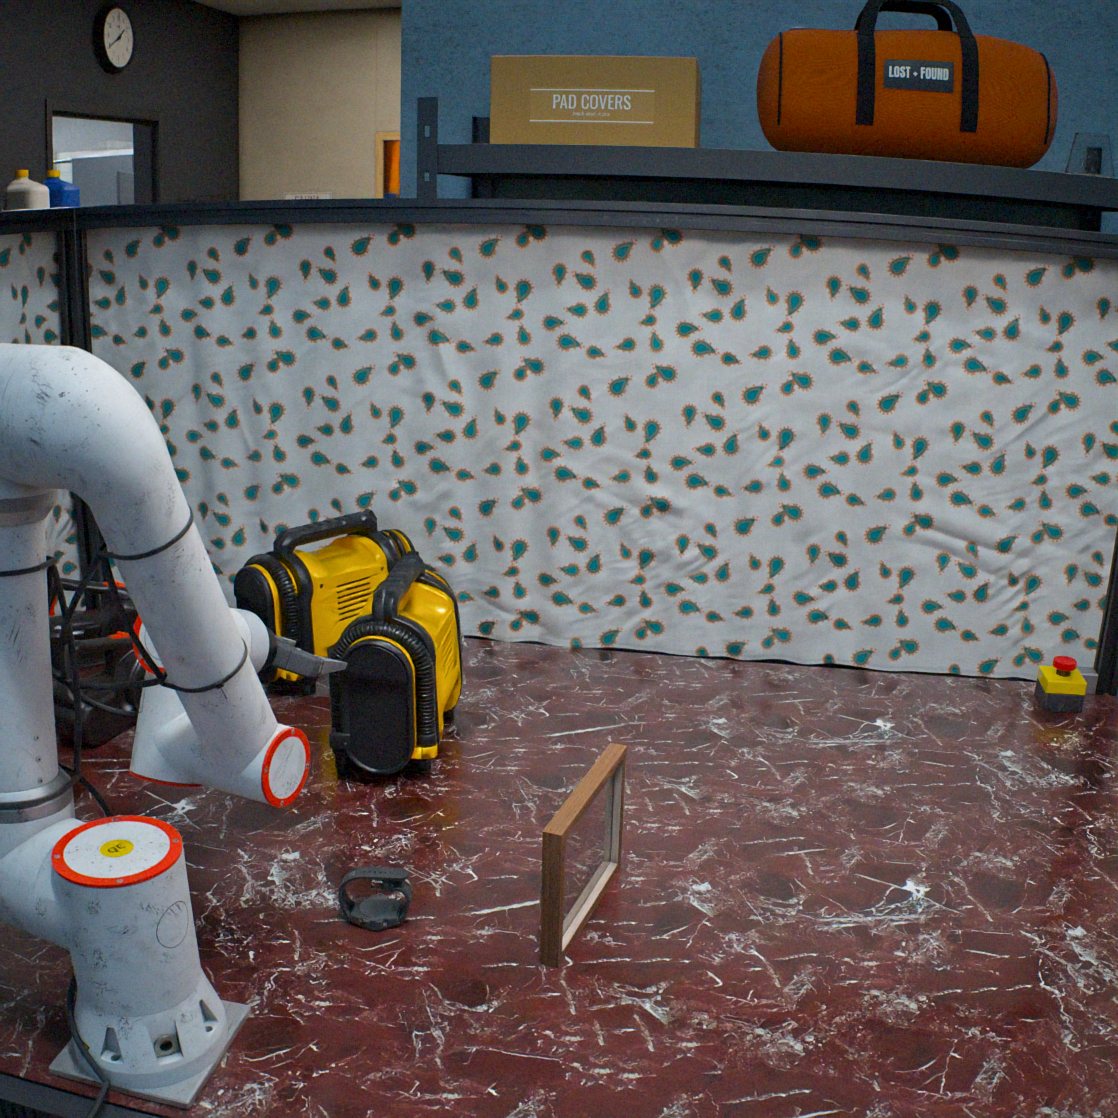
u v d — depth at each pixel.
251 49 5.421
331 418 1.984
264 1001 1.081
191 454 2.056
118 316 2.002
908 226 1.688
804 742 1.672
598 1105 0.960
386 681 1.463
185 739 1.098
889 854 1.371
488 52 2.284
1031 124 1.814
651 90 1.891
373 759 1.506
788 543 1.919
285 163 5.572
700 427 1.882
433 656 1.515
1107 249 1.633
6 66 3.576
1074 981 1.112
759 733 1.701
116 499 0.867
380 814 1.449
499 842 1.393
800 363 1.822
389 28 5.301
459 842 1.390
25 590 0.928
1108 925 1.206
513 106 1.933
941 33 1.834
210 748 1.055
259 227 1.901
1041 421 1.782
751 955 1.178
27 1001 1.043
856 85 1.840
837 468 1.864
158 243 1.944
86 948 0.907
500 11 2.255
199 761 1.090
